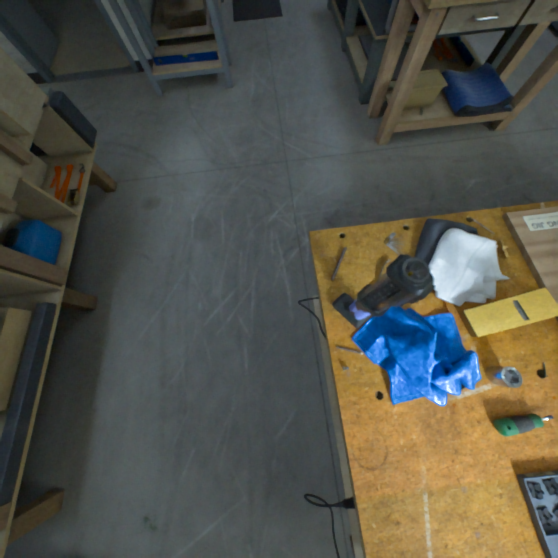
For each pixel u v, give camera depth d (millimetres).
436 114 1828
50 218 1461
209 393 1375
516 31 1784
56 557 1144
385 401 545
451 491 484
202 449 1279
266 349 1450
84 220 1836
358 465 505
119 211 1854
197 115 2209
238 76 2391
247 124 2144
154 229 1784
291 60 2452
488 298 607
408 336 553
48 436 1327
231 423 1317
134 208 1859
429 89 1723
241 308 1546
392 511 476
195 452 1275
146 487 1229
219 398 1363
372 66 1889
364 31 2375
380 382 559
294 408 1332
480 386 549
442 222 668
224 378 1400
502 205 1750
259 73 2396
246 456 1261
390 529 467
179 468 1253
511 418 507
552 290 604
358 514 479
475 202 1767
